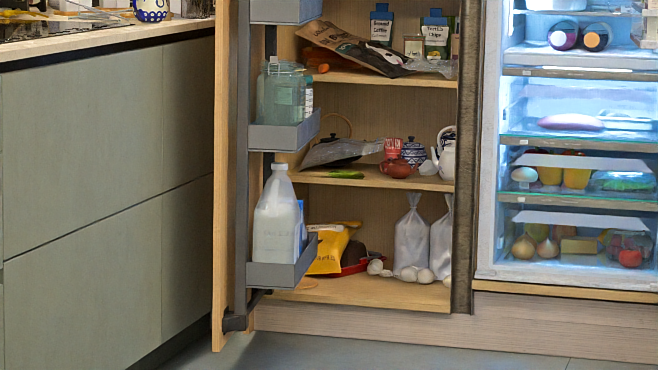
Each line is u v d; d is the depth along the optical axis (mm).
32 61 3440
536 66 4892
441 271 4886
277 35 4739
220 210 4057
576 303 4497
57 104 3456
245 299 4150
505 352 4566
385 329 4650
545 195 4510
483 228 4546
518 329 4550
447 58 4910
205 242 4465
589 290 4453
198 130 4352
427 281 4820
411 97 5055
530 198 4512
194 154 4332
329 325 4692
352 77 4743
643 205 4435
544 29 4870
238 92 4069
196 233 4386
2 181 3226
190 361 4403
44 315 3457
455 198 4528
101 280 3754
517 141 4498
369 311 4655
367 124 5104
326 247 4867
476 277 4535
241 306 4153
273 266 4126
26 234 3346
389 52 4815
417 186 4742
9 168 3250
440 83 4679
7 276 3271
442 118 5039
